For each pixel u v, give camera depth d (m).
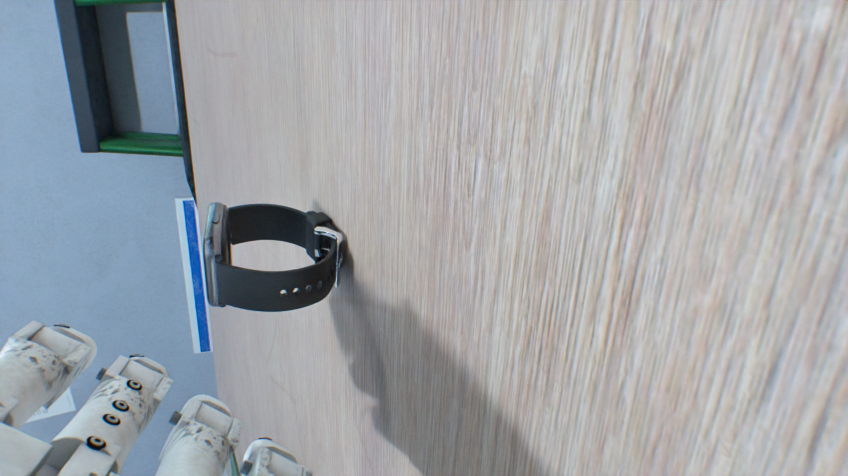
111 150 1.536
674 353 0.082
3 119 1.553
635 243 0.086
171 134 1.677
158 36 1.630
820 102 0.060
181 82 1.315
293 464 0.151
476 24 0.116
